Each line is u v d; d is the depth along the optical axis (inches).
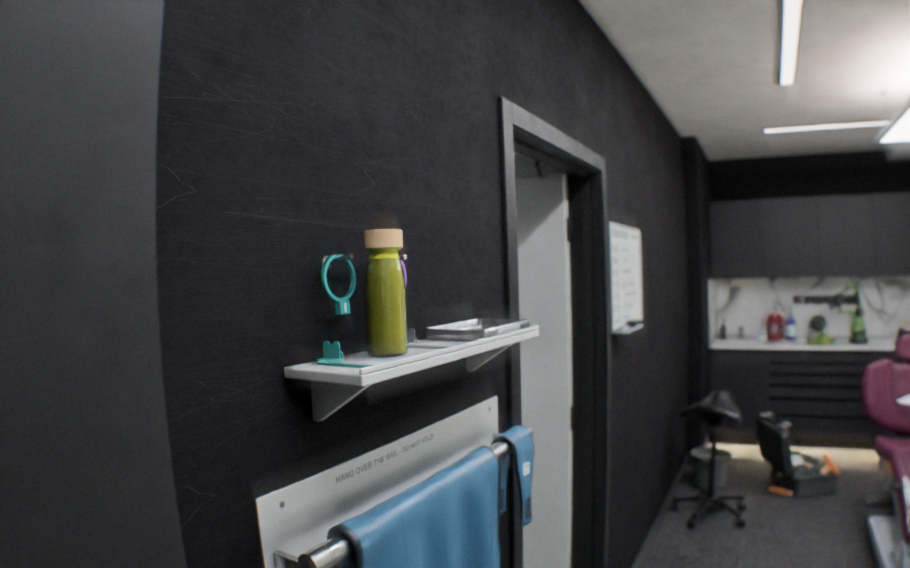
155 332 15.84
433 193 45.49
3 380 11.70
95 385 14.00
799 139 172.97
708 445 197.51
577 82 79.66
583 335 89.51
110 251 14.53
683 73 115.45
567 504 89.55
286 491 30.93
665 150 146.42
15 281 12.07
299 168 32.67
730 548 119.48
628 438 103.59
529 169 98.25
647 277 118.79
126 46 14.65
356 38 37.03
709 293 196.55
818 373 179.38
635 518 111.64
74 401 13.41
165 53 24.47
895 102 124.66
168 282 25.07
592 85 86.51
